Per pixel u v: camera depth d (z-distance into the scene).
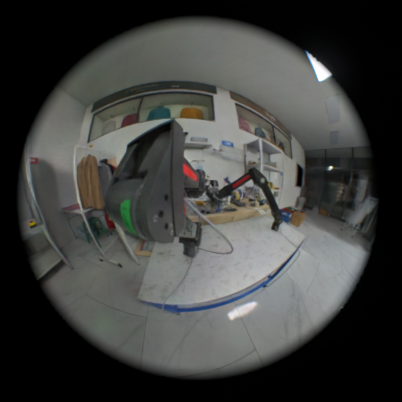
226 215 0.657
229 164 1.290
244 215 0.727
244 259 0.248
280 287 0.294
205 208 0.798
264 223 0.487
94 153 0.706
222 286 0.157
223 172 1.305
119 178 0.077
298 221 1.138
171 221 0.071
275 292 0.276
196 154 1.164
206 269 0.228
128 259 0.717
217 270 0.220
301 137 1.199
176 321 0.192
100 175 0.561
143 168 0.054
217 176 1.304
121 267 0.552
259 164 1.008
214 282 0.174
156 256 0.266
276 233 0.350
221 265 0.240
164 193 0.059
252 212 0.714
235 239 0.379
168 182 0.064
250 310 0.220
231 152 1.057
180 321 0.197
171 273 0.203
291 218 1.450
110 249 0.734
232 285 0.154
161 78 0.493
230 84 0.657
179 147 0.069
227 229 0.476
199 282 0.177
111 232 1.116
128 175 0.091
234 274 0.193
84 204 0.395
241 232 0.431
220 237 0.408
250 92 0.712
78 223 0.628
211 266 0.239
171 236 0.071
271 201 0.372
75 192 0.609
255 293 0.362
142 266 0.694
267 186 0.370
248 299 0.328
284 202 1.951
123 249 0.849
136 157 0.099
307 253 0.442
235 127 1.130
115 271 0.463
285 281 0.322
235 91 0.815
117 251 0.764
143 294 0.105
